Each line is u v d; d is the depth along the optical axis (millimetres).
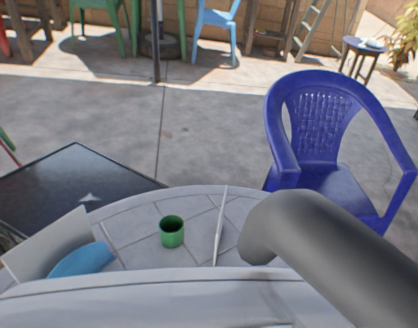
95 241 511
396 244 1673
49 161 1030
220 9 3345
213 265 531
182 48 2791
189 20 3346
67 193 946
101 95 2153
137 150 1792
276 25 3614
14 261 383
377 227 1236
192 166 1793
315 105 1240
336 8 3540
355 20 3801
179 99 2346
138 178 1063
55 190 944
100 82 2285
